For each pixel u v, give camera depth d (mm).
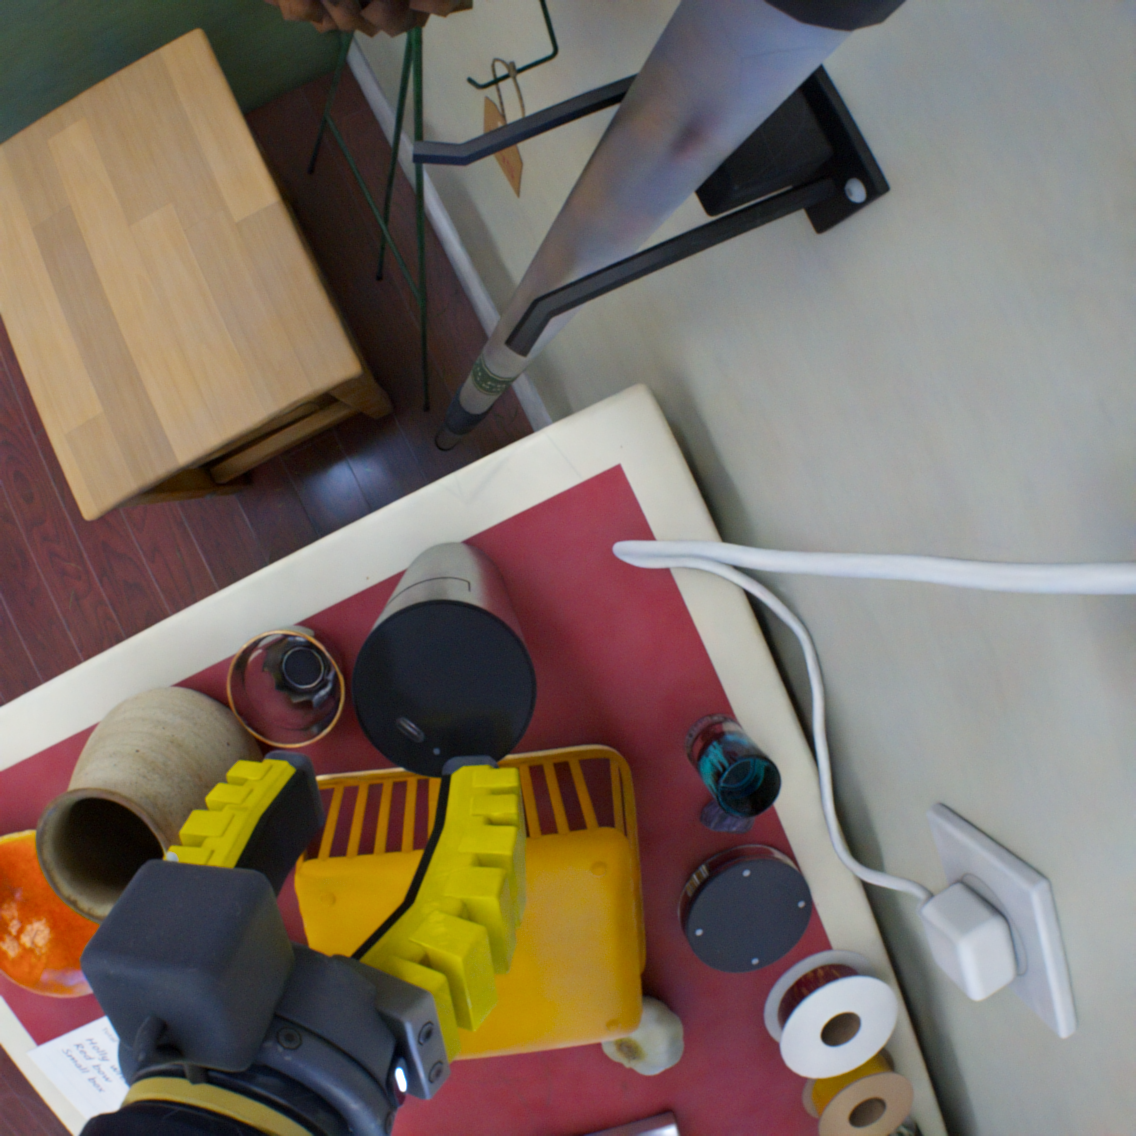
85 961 101
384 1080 123
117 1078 422
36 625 1129
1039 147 124
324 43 1004
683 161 158
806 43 108
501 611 238
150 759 325
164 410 670
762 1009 436
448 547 372
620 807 367
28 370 661
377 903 334
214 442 674
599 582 413
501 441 1143
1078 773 202
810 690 458
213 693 408
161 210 657
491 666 224
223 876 119
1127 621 159
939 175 157
